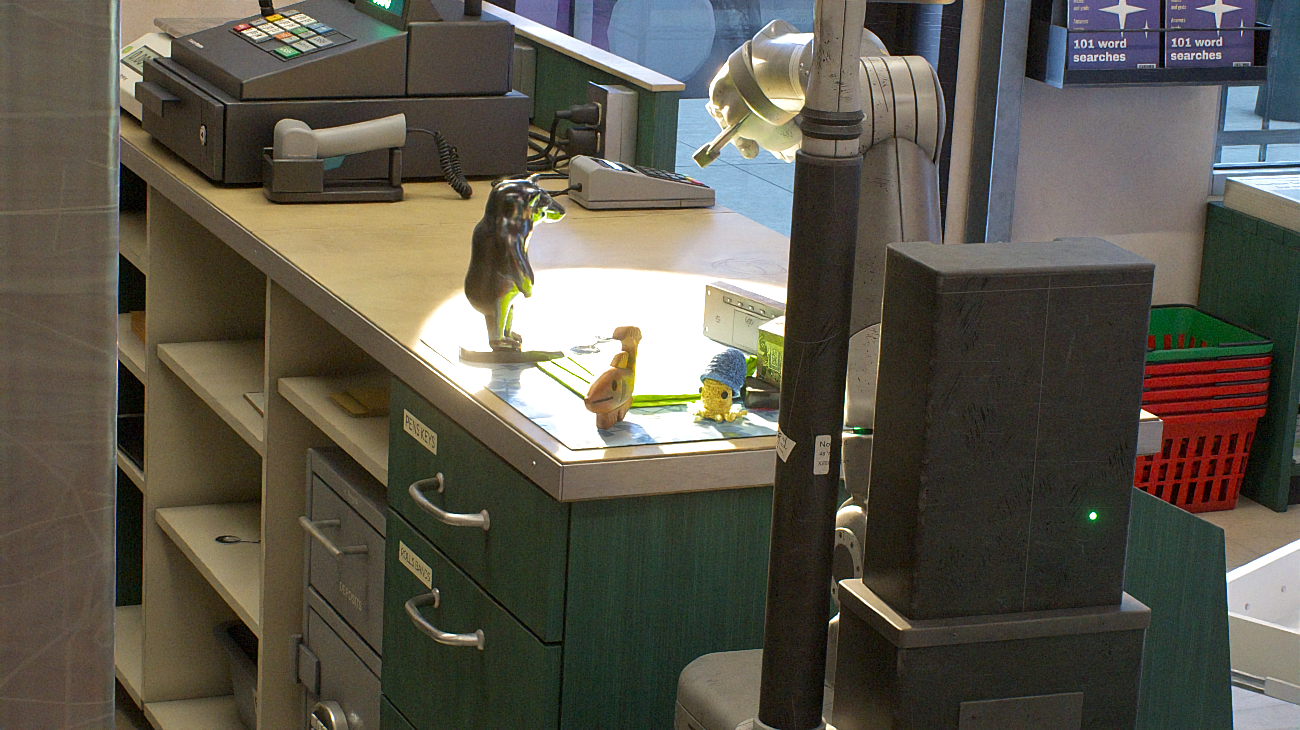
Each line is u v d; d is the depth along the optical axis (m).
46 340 0.468
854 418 2.592
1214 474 5.866
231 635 4.294
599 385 2.854
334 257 3.539
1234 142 6.352
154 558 4.291
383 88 3.941
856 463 2.585
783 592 2.429
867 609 2.432
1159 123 5.986
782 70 2.844
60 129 0.460
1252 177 6.057
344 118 3.919
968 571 2.405
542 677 2.860
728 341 3.221
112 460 0.477
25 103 0.457
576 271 3.535
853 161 2.343
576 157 3.924
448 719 3.107
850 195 2.350
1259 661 3.514
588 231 3.752
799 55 2.780
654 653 2.897
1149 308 2.403
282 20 4.109
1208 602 3.177
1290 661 3.489
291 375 3.700
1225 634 3.197
